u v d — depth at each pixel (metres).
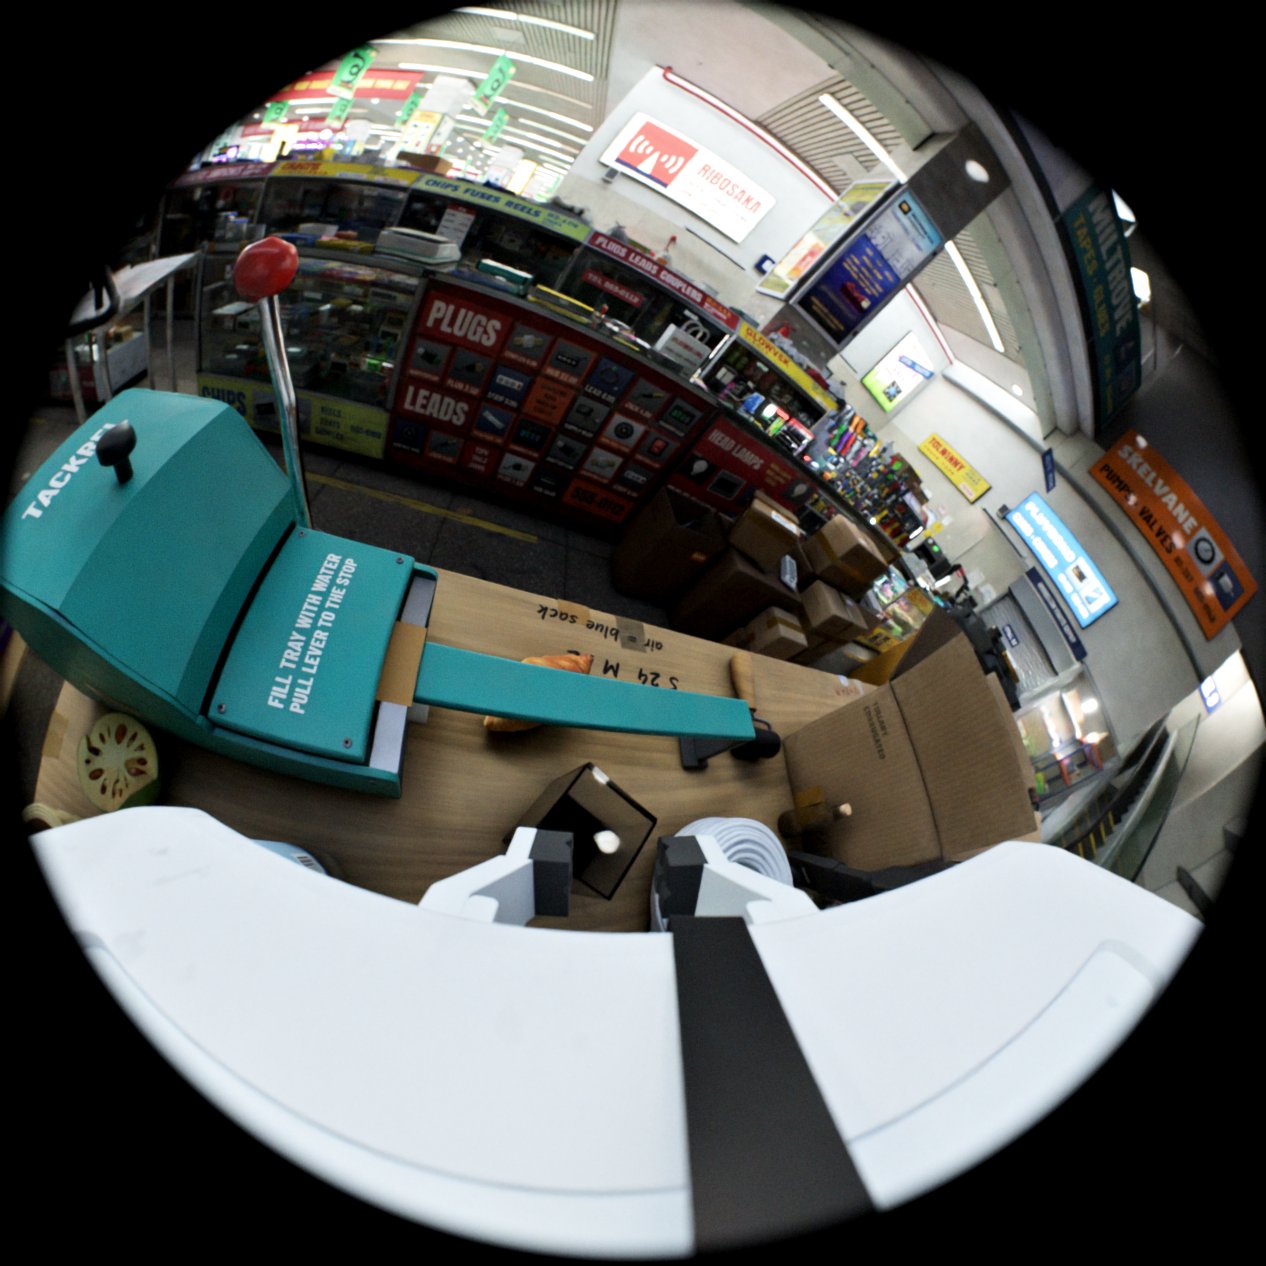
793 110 1.252
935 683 0.334
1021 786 0.209
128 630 0.058
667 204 3.209
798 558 1.907
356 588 0.197
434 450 1.362
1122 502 2.212
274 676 0.141
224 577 0.118
